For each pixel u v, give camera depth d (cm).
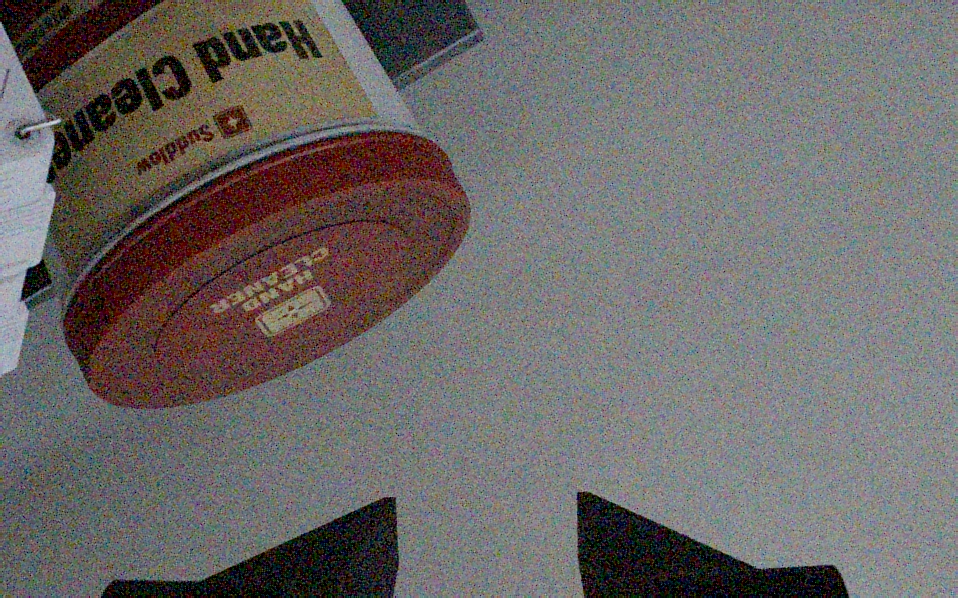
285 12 74.5
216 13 73.3
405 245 77.9
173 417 94.9
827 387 88.1
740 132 91.5
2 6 75.5
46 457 96.0
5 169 54.9
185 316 74.0
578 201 92.6
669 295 90.6
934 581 85.3
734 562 25.2
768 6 92.5
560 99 93.8
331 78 73.7
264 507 92.9
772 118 91.3
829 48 91.3
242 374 81.8
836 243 89.3
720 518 87.9
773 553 87.1
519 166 93.6
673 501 88.6
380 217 74.6
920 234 88.6
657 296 90.7
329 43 74.9
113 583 22.6
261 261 72.9
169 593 22.3
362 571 26.8
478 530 90.3
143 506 94.3
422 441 91.8
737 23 92.6
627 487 89.2
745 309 89.7
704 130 91.9
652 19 93.6
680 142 92.0
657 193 91.8
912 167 89.3
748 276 90.0
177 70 72.2
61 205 73.5
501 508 90.3
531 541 89.6
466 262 93.2
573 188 92.7
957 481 85.9
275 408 93.8
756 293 89.7
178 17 73.0
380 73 76.8
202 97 71.8
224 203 70.0
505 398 91.3
